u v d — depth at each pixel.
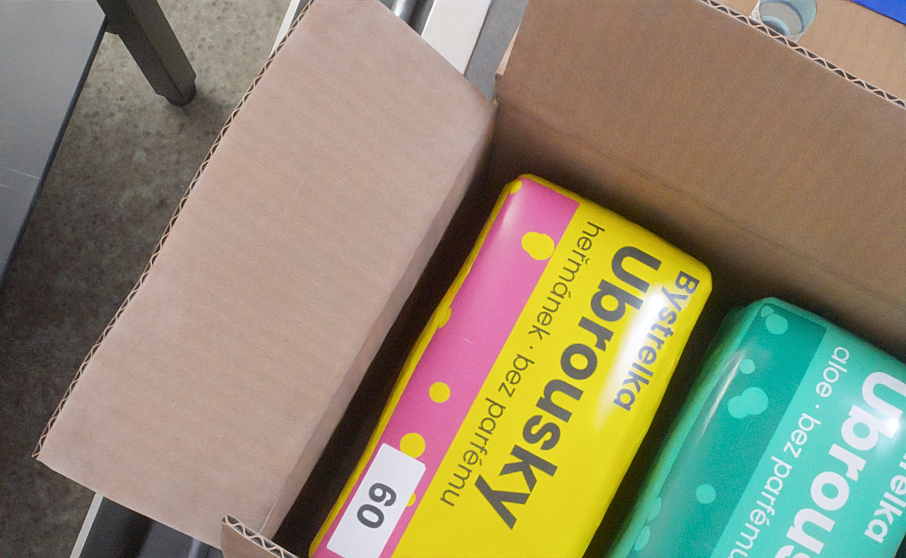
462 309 0.629
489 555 0.609
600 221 0.635
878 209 0.558
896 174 0.537
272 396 0.575
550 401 0.618
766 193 0.582
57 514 1.348
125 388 0.530
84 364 0.519
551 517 0.612
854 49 0.666
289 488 0.611
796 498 0.615
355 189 0.578
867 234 0.573
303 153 0.557
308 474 0.650
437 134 0.599
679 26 0.526
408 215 0.600
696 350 0.745
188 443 0.554
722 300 0.742
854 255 0.588
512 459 0.614
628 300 0.629
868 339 0.668
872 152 0.533
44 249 1.390
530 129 0.632
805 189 0.569
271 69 0.537
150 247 1.391
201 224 0.534
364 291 0.594
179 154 1.407
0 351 1.374
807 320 0.632
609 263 0.631
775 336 0.628
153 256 0.526
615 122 0.590
